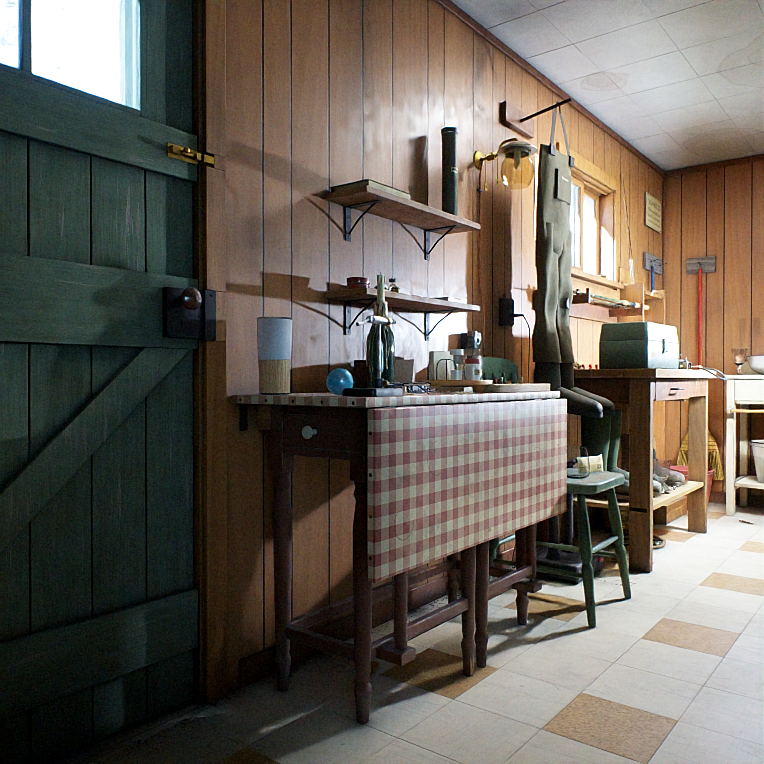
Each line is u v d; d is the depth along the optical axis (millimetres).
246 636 1767
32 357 1357
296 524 1906
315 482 1964
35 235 1360
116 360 1498
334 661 1910
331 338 2013
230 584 1725
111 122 1466
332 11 2008
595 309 3559
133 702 1535
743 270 4256
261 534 1805
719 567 2862
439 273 2459
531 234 3030
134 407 1514
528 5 2521
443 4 2451
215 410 1666
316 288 1963
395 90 2249
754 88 3241
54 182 1389
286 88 1866
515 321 2917
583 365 3223
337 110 2028
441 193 2466
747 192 4239
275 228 1837
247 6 1757
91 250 1453
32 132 1337
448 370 2327
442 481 1633
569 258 2850
